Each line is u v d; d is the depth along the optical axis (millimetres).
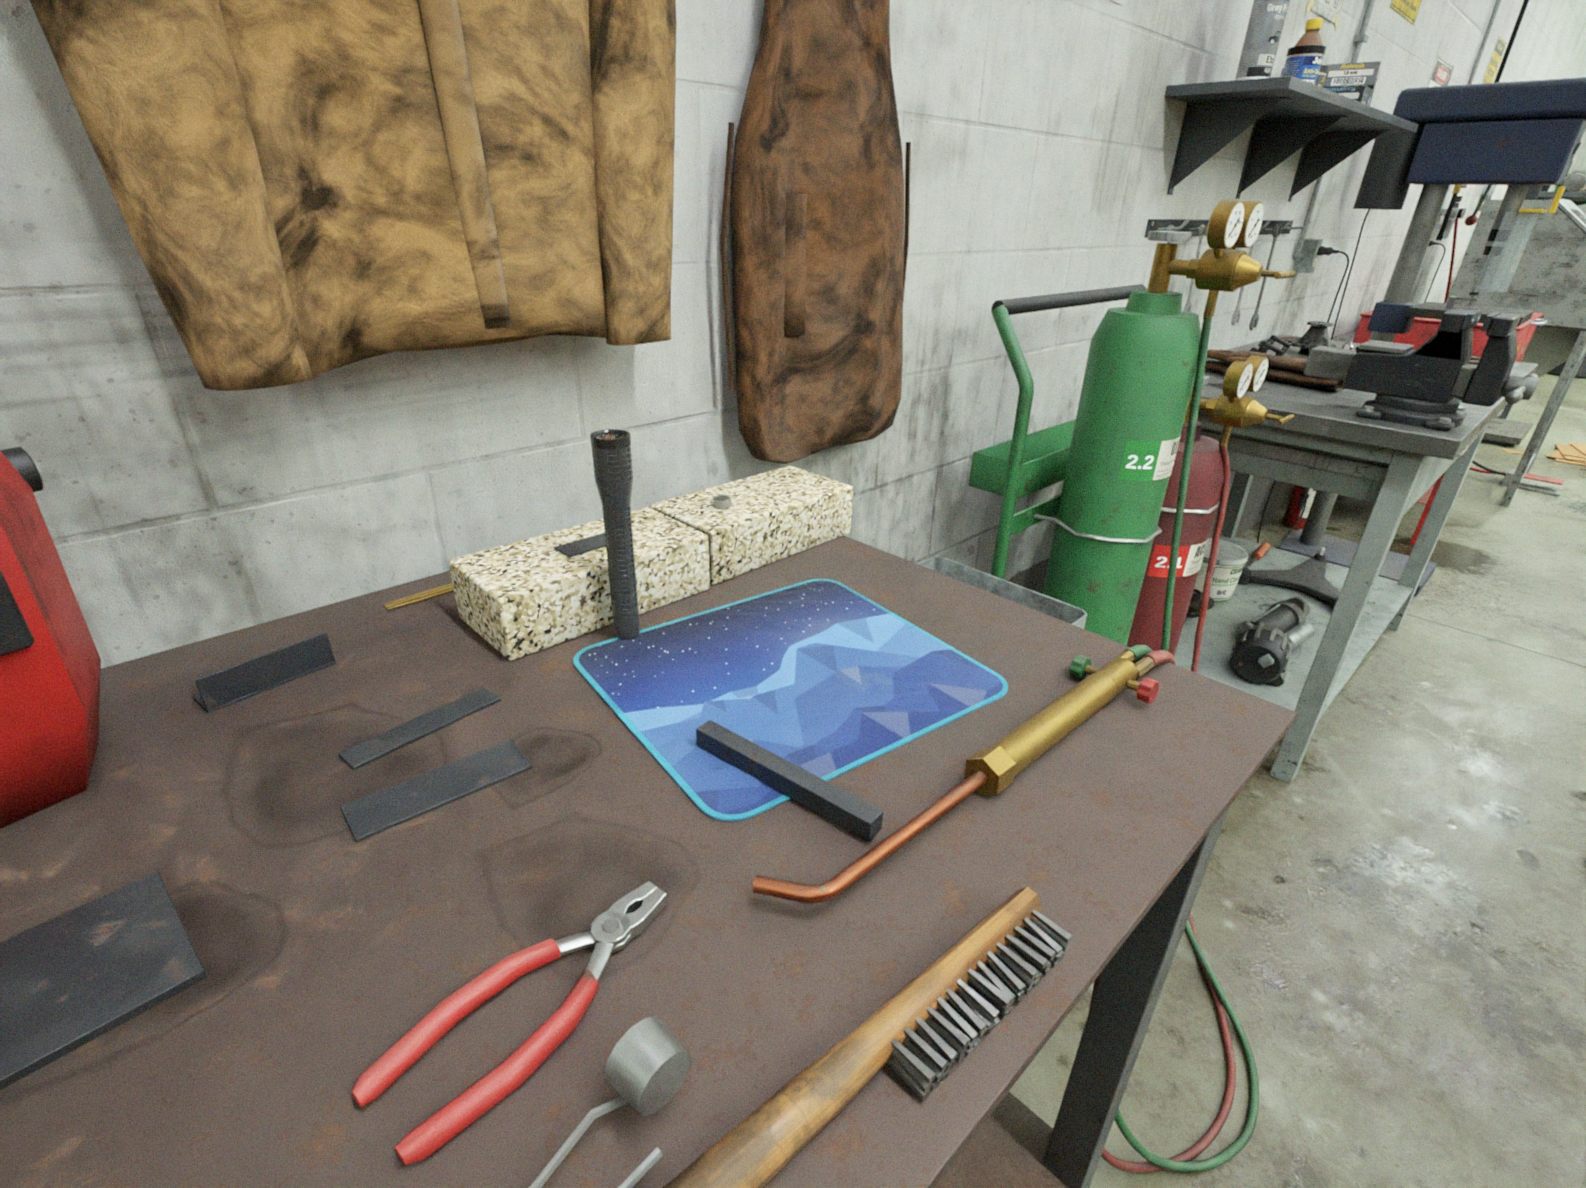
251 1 575
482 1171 337
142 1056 378
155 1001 401
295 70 607
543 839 512
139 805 531
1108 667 673
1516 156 2457
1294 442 1725
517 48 703
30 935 431
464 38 674
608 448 649
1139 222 1827
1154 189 1822
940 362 1473
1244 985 1445
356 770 569
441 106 674
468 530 932
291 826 517
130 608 727
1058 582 1514
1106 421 1342
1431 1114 1245
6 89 568
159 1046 383
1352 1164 1177
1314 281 2934
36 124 584
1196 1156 1176
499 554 760
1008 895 479
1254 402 1475
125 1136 346
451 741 601
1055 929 433
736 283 1030
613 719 631
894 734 618
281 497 782
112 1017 389
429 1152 338
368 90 638
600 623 759
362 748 586
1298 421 1670
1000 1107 1040
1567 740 2151
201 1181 331
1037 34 1343
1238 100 1715
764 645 737
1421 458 1571
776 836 519
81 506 677
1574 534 3568
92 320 642
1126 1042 817
